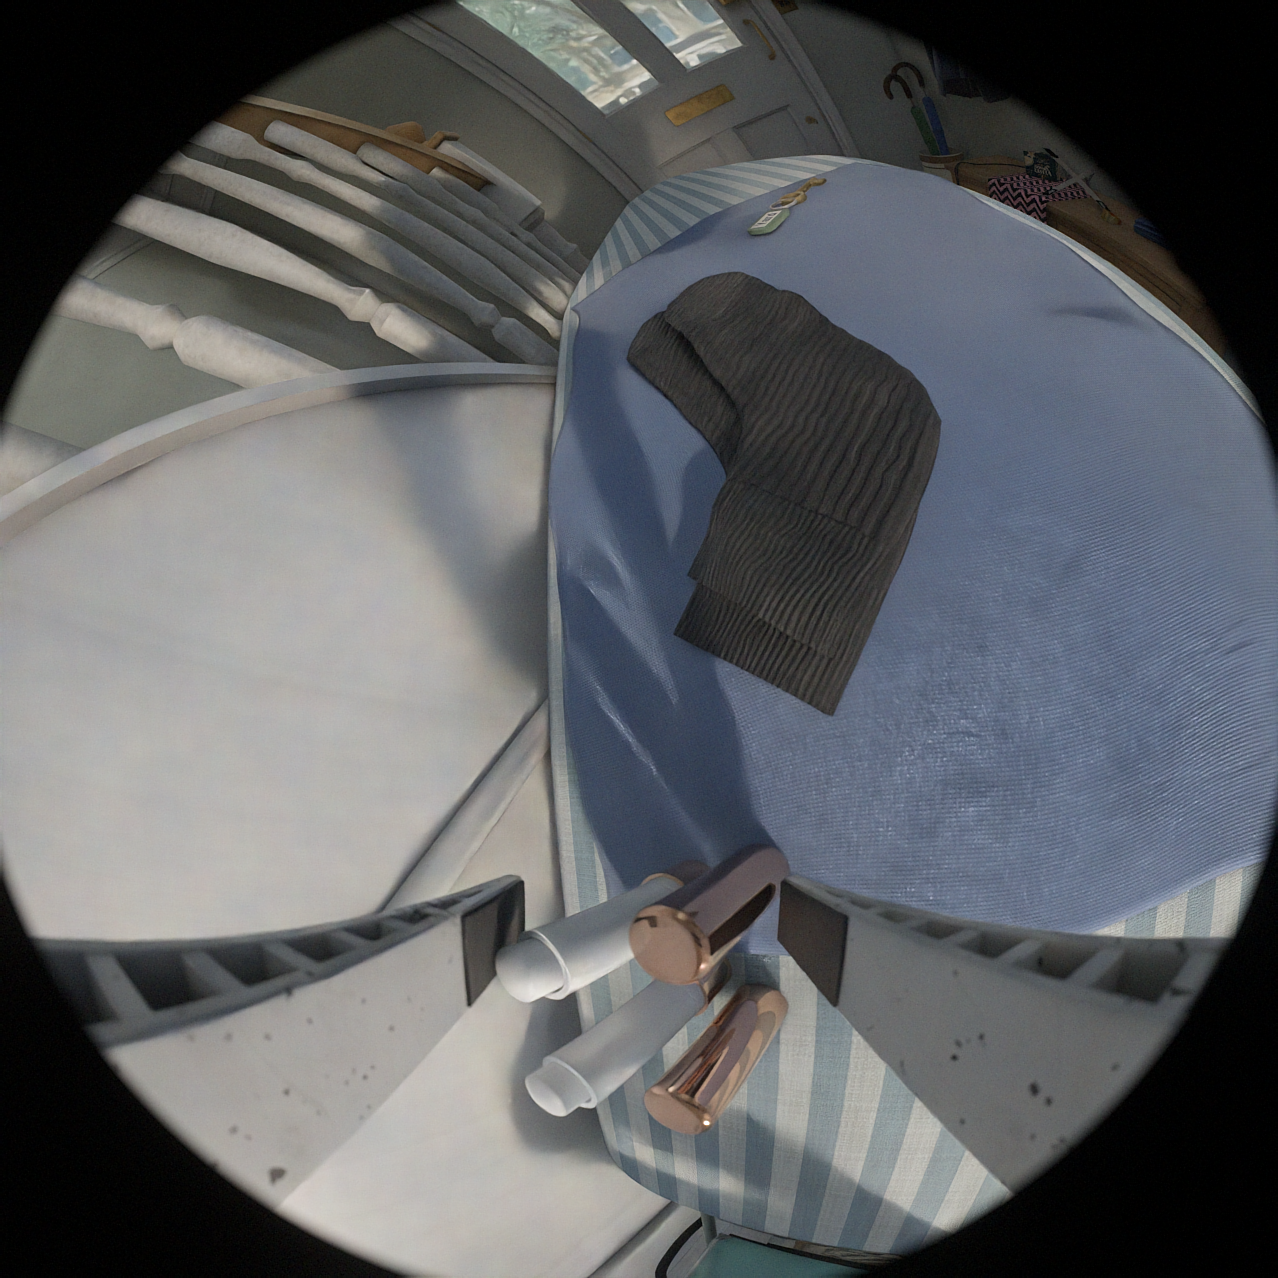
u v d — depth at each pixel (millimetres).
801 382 114
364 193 148
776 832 99
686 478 150
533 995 51
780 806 101
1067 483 57
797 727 104
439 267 1032
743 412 128
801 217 137
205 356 79
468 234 294
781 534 107
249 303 537
